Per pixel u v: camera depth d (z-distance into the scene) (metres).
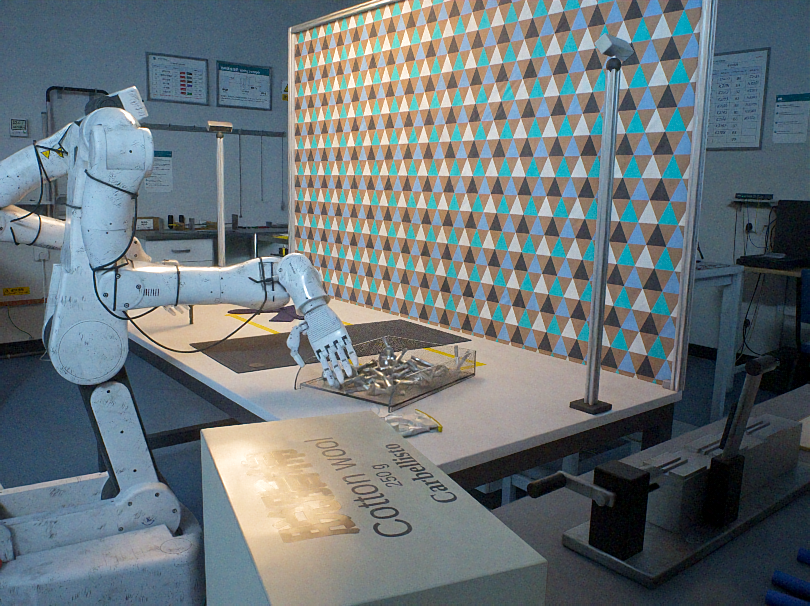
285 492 0.333
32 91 4.390
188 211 5.154
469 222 2.019
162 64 4.870
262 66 5.336
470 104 1.973
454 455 1.139
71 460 2.871
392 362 1.614
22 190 1.630
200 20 4.996
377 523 0.305
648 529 0.611
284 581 0.258
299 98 2.706
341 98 2.479
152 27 4.794
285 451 0.384
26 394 3.725
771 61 4.344
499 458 1.201
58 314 1.419
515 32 1.818
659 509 0.615
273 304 1.502
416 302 2.244
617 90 1.285
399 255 2.293
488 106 1.919
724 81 4.575
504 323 1.944
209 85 5.111
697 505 0.618
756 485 0.695
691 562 0.572
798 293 3.188
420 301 2.227
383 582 0.259
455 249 2.076
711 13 1.388
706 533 0.605
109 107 1.385
